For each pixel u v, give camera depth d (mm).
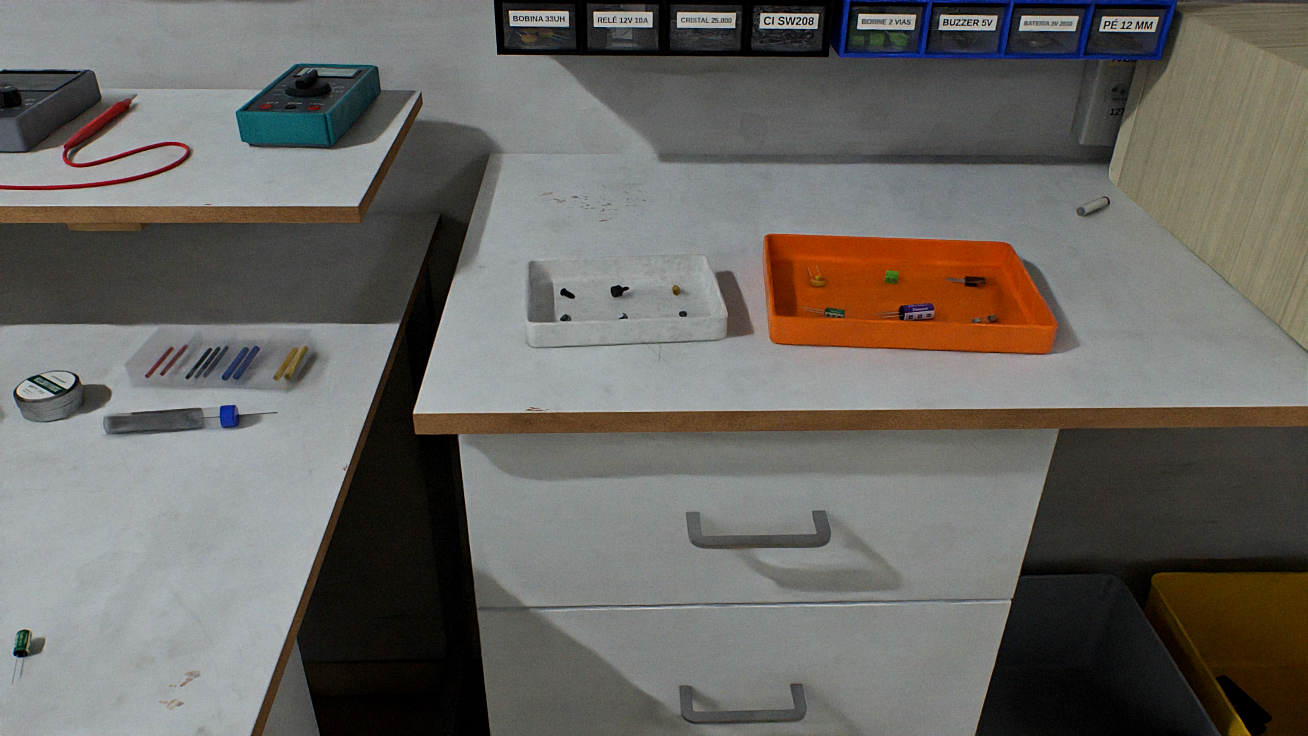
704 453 734
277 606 614
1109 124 1071
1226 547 1447
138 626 598
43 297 943
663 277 838
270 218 769
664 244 902
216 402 800
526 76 1052
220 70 1036
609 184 1021
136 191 782
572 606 815
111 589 623
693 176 1045
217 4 1002
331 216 770
